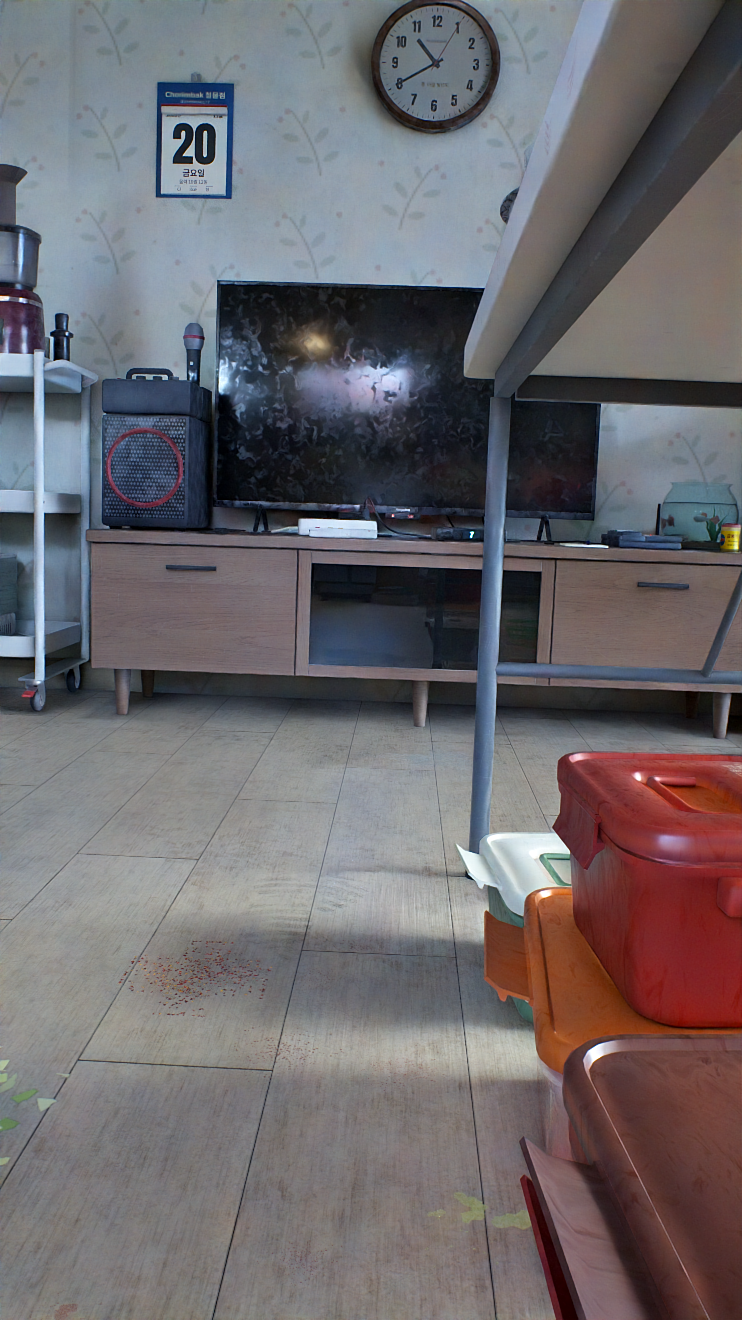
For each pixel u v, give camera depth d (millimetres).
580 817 793
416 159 2838
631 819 713
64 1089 953
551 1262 401
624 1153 446
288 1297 706
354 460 2771
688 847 686
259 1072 996
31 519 2992
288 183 2856
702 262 802
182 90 2828
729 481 2921
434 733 2603
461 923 1385
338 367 2742
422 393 2744
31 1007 1107
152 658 2618
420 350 2731
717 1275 378
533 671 1516
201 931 1327
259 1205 802
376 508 2782
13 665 3038
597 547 2553
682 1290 365
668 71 464
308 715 2777
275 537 2560
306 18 2800
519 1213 801
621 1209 419
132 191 2870
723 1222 407
